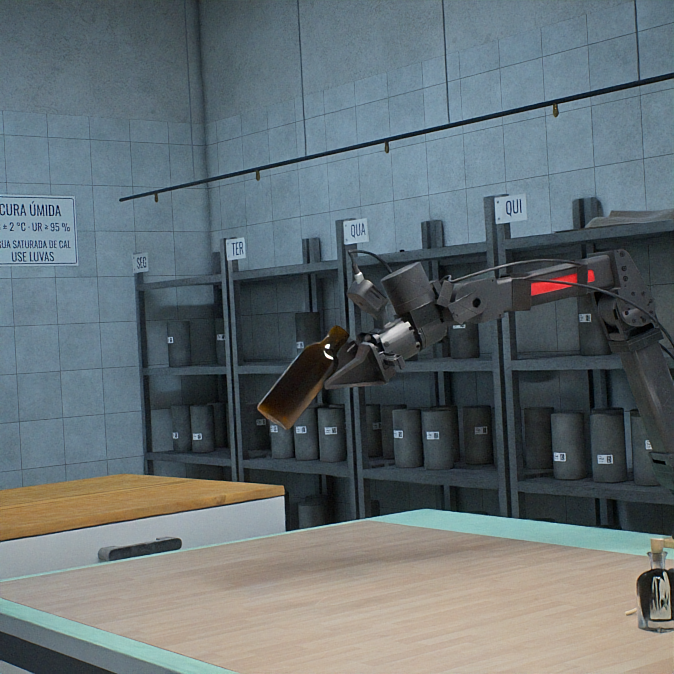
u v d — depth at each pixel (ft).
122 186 19.026
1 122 17.887
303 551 6.969
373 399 17.091
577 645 4.656
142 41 19.318
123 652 4.923
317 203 17.842
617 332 6.409
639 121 13.556
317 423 16.471
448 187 15.821
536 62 14.630
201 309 19.806
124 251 19.013
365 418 15.052
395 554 6.727
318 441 16.473
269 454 17.506
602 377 13.962
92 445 18.592
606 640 4.706
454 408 15.283
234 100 19.296
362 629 5.083
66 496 9.171
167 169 19.510
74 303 18.487
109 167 18.903
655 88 13.380
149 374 18.647
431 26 15.941
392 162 16.600
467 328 14.801
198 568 6.623
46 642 5.435
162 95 19.503
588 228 12.316
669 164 13.285
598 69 13.947
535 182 14.718
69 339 18.421
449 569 6.235
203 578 6.340
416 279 6.024
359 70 17.038
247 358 19.308
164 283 18.222
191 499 8.598
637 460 12.289
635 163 13.619
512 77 14.924
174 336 18.694
